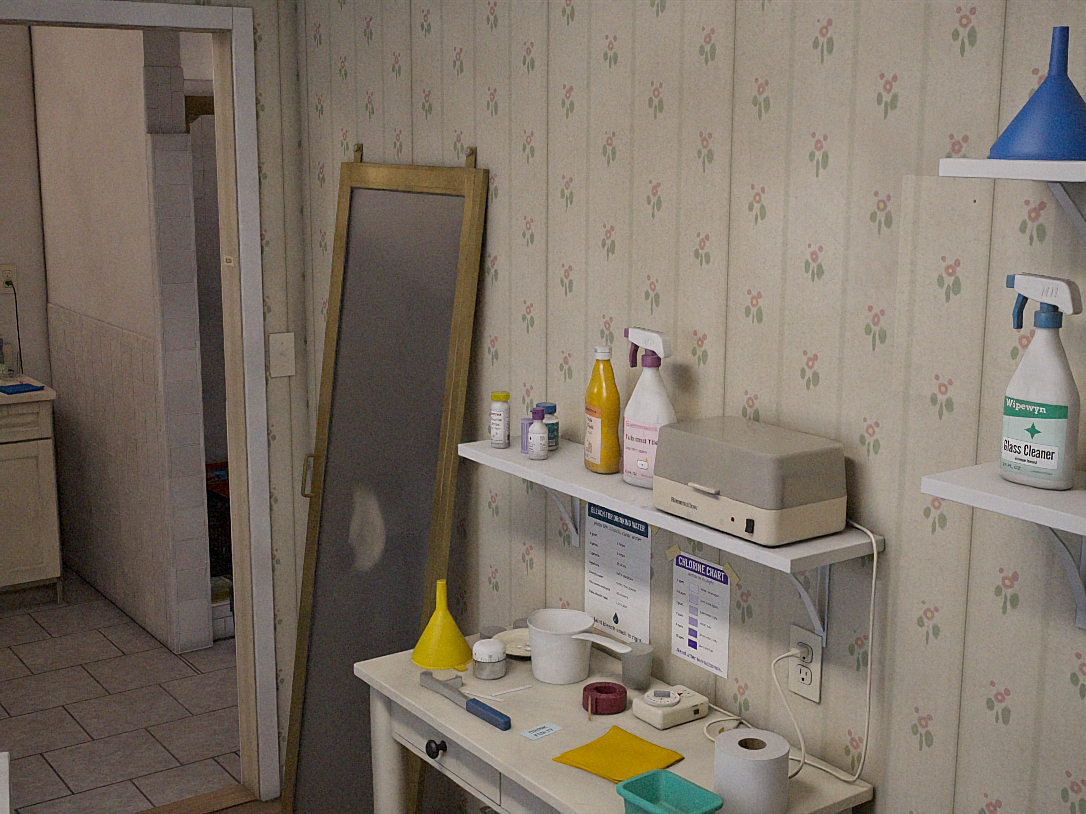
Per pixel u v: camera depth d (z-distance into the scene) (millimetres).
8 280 5600
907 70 1998
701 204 2383
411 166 3122
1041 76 1823
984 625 1994
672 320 2478
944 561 2041
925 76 1974
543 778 2216
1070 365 1835
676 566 2542
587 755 2281
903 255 2041
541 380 2829
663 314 2496
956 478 1789
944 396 2008
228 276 3616
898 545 2109
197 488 4840
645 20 2449
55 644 4983
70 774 3990
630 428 2407
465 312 2934
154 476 4871
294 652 3829
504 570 3022
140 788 3909
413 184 3111
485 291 2963
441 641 2669
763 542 2062
